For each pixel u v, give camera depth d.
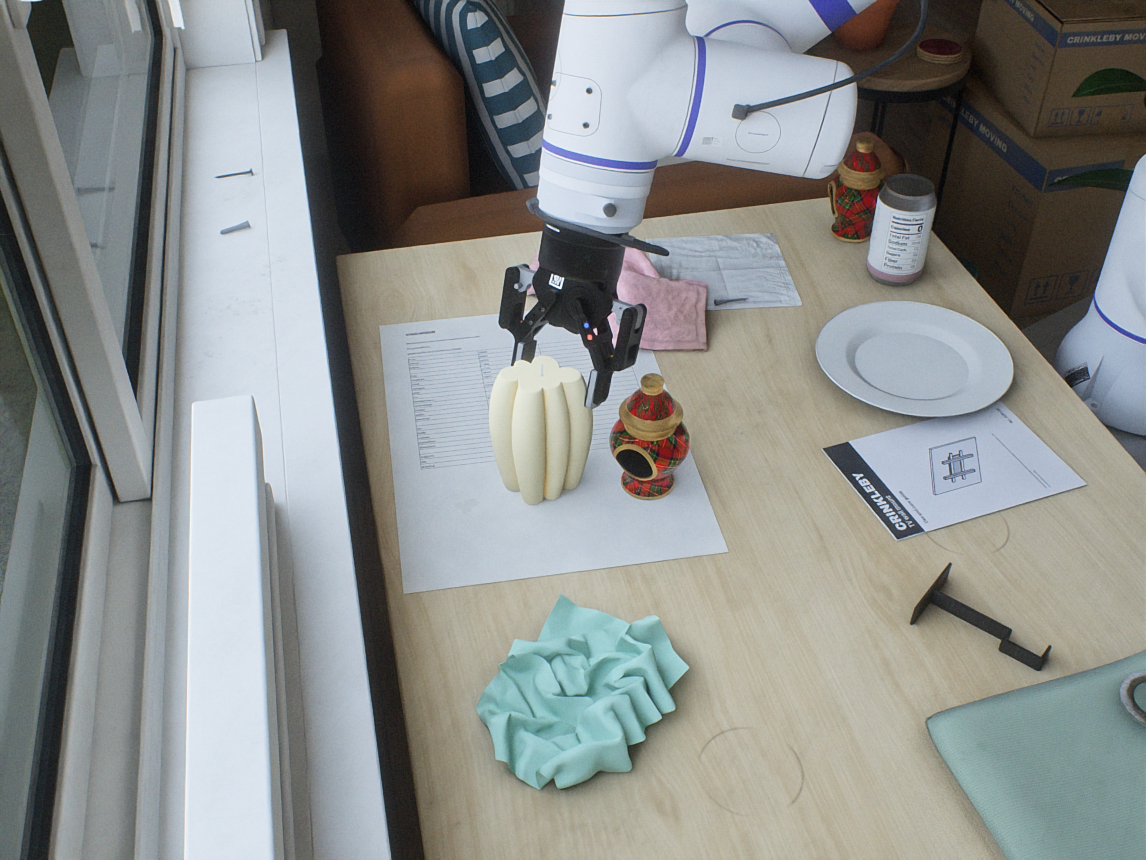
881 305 1.408
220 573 0.758
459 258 1.520
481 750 0.962
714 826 0.910
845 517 1.164
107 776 0.733
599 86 0.986
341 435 2.425
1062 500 1.182
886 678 1.016
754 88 0.998
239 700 0.683
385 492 1.191
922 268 1.465
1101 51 2.432
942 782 0.939
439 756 0.957
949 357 1.352
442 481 1.202
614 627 1.054
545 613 1.071
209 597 0.743
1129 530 1.150
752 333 1.396
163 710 0.807
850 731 0.975
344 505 0.959
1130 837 0.886
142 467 0.898
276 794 0.660
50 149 0.743
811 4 1.090
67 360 0.831
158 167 1.232
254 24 1.581
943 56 2.526
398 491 1.191
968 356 1.347
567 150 1.013
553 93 1.020
